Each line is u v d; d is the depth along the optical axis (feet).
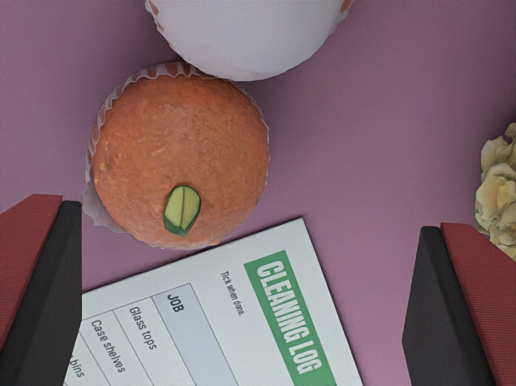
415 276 0.319
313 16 0.698
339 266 1.009
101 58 0.850
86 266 0.967
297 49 0.711
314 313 1.031
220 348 1.040
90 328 1.002
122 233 0.952
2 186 0.905
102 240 0.953
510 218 0.878
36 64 0.845
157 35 0.846
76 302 0.316
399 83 0.903
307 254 0.988
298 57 0.714
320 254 0.998
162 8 0.713
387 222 0.987
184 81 0.785
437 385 0.276
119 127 0.783
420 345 0.303
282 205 0.959
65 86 0.860
